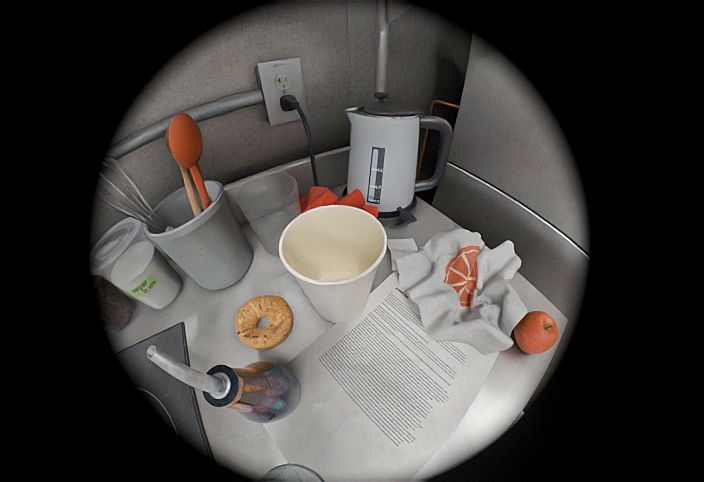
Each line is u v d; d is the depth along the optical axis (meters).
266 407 0.134
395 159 0.314
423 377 0.212
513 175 0.331
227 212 0.272
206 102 0.283
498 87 0.269
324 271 0.314
